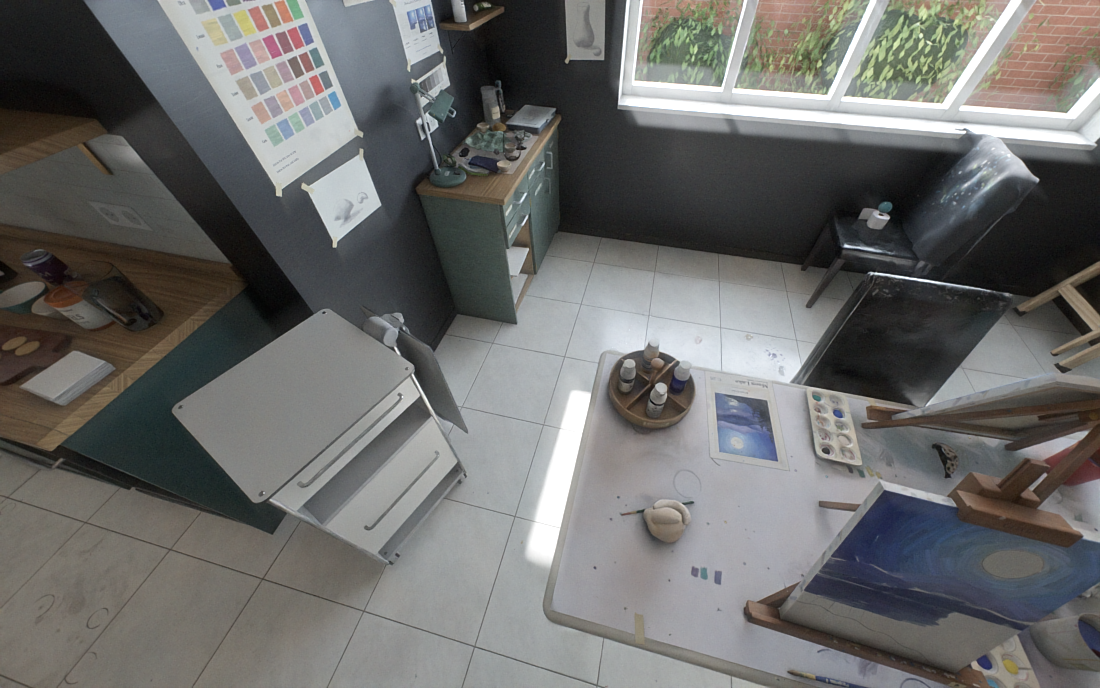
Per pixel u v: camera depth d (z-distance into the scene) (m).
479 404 1.993
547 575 1.492
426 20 1.660
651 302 2.496
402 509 1.370
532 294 2.545
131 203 1.124
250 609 1.420
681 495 0.979
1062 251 2.295
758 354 2.214
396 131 1.599
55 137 0.860
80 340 1.083
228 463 0.895
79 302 1.047
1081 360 2.044
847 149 2.162
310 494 0.974
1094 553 0.510
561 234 2.996
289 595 1.448
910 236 2.148
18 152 0.814
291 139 1.154
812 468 1.025
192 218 1.111
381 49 1.441
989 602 0.598
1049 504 0.965
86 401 0.953
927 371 1.333
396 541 1.467
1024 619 0.597
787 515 0.947
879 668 0.760
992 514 0.499
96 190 1.117
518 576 1.490
